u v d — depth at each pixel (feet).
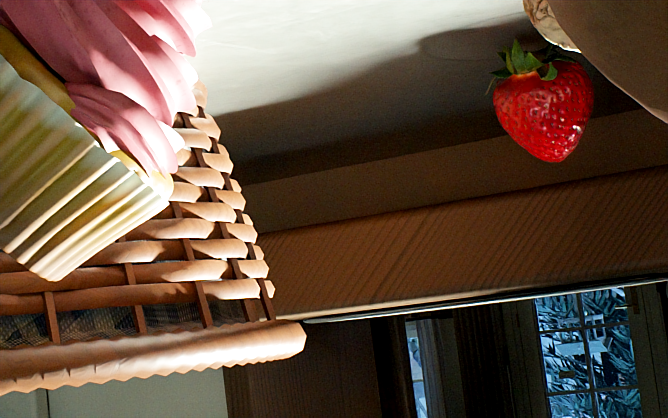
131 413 2.822
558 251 1.804
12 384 1.136
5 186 0.809
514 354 30.311
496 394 30.065
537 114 1.485
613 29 0.512
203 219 1.349
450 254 1.897
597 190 1.778
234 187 1.521
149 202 0.861
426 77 1.698
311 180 2.608
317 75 1.604
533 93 1.483
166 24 0.854
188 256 1.309
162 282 1.272
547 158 1.532
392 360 3.108
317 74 1.598
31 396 2.922
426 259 1.919
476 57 1.602
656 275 2.542
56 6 0.810
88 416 2.890
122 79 0.827
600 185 1.777
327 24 1.343
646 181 1.740
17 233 0.823
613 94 2.020
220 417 2.690
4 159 0.805
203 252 1.336
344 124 2.014
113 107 0.817
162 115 0.859
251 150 2.180
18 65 0.799
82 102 0.805
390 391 3.104
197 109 1.452
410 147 2.368
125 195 0.835
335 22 1.338
